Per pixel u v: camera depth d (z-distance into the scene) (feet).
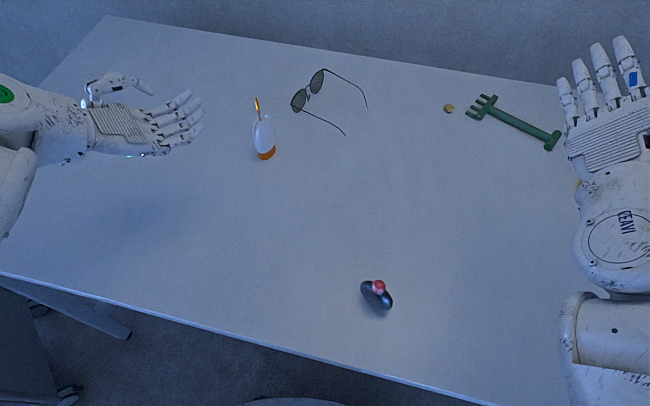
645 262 0.897
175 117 1.832
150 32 3.285
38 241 2.244
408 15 3.270
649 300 0.937
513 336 1.950
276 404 3.167
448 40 3.373
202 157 2.567
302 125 2.712
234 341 4.522
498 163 2.528
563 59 3.273
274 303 2.046
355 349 1.921
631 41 3.038
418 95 2.865
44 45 4.690
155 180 2.470
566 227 2.276
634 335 0.884
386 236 2.252
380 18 3.352
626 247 0.943
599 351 0.931
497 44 3.297
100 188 2.439
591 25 3.002
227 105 2.821
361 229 2.277
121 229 2.283
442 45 3.426
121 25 3.336
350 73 2.996
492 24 3.165
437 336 1.952
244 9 3.598
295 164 2.531
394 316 2.007
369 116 2.754
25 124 1.247
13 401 3.449
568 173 2.483
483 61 3.461
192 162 2.545
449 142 2.624
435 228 2.278
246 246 2.222
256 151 2.591
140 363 4.396
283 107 2.806
